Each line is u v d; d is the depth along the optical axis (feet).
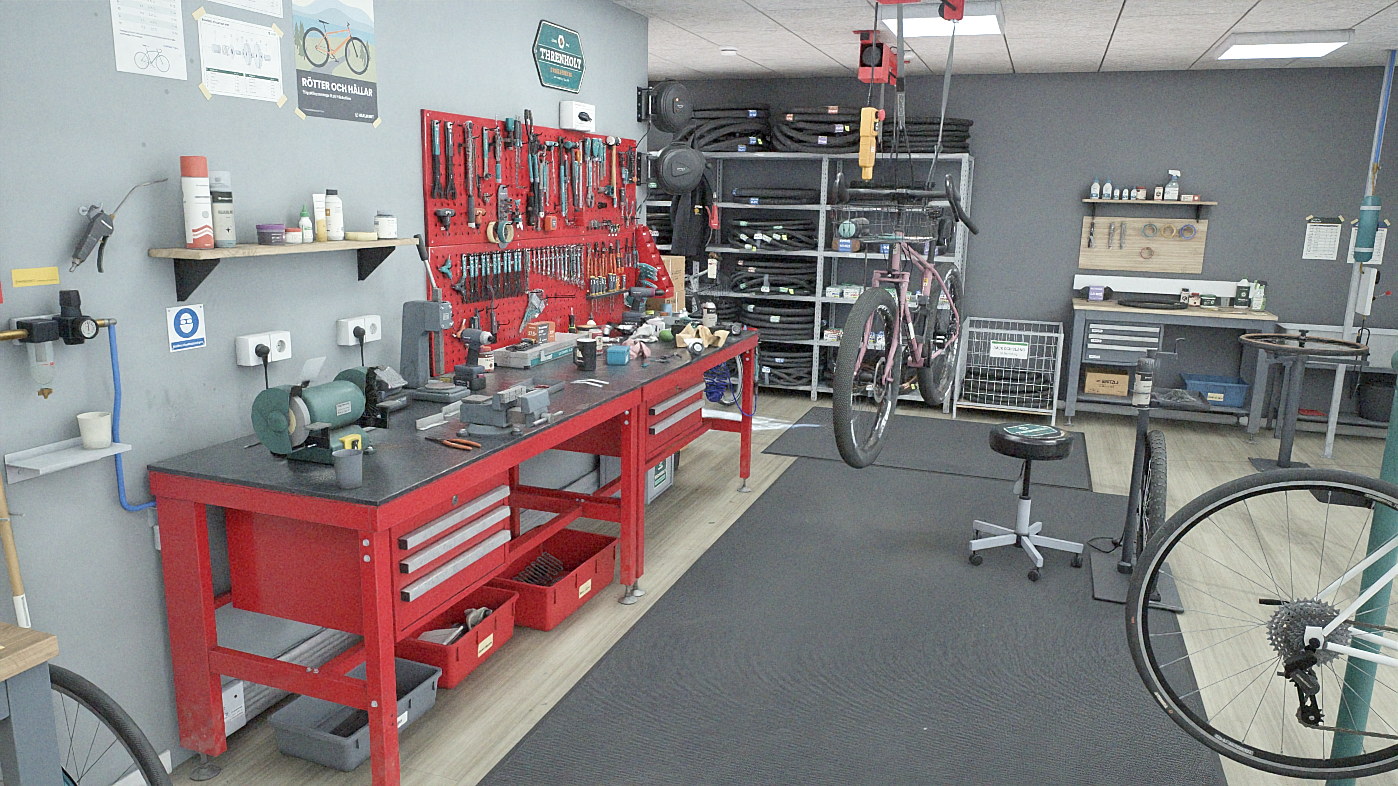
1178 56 20.742
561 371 12.896
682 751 9.341
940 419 23.598
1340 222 22.276
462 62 12.220
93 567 7.964
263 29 9.135
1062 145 24.039
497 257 13.258
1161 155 23.313
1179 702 6.748
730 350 15.692
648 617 12.270
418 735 9.557
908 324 13.588
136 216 8.046
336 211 9.889
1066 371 25.000
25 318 7.168
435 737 9.529
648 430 13.033
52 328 7.182
